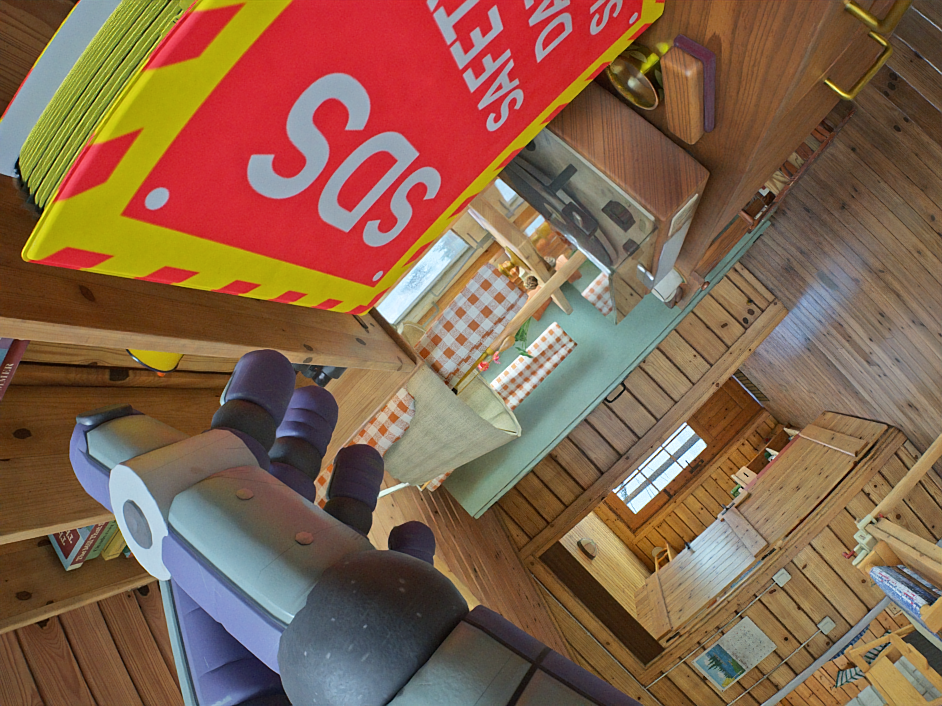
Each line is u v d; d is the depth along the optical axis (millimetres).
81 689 660
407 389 1058
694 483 5486
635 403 2858
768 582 2591
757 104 337
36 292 308
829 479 2691
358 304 348
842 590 2470
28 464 481
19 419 510
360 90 186
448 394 1018
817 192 1579
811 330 2595
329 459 1008
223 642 64
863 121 1125
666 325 1988
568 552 2922
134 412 79
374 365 818
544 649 51
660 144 479
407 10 168
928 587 1176
